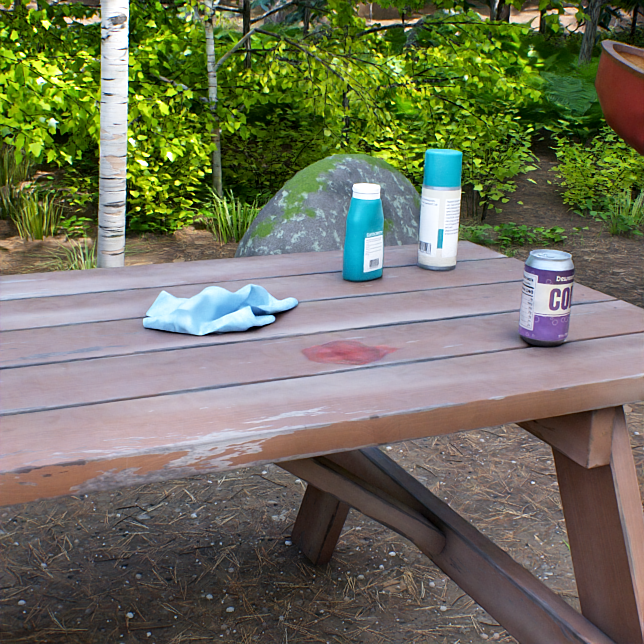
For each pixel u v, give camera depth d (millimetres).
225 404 1146
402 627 2043
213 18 31959
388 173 4645
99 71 5356
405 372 1266
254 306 1408
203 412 1121
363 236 1646
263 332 1400
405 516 1603
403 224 4620
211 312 1410
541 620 1433
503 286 1675
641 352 1371
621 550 1324
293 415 1122
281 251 4139
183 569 2221
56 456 1001
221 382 1211
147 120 5073
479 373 1271
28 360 1261
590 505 1373
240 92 6036
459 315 1508
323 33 17495
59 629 1993
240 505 2515
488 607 1555
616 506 1325
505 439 2957
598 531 1363
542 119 8513
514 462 2805
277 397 1171
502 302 1583
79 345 1322
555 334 1367
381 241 1680
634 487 1333
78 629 1997
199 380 1215
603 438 1309
